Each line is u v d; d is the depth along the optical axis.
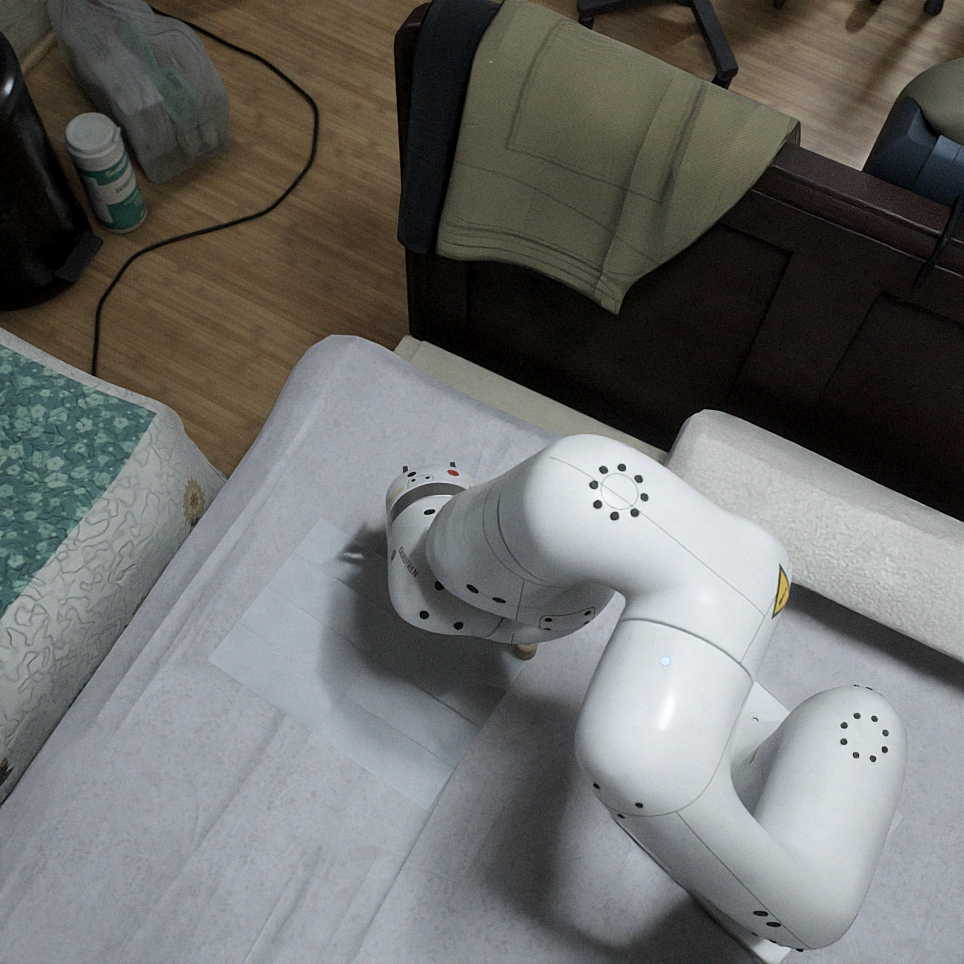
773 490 1.002
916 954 0.981
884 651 1.092
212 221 2.094
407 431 1.176
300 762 1.034
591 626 1.093
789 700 1.069
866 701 0.769
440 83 1.055
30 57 2.222
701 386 1.318
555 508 0.624
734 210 1.051
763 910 0.678
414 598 0.819
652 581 0.631
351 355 1.211
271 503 1.137
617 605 1.103
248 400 1.944
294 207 2.111
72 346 1.979
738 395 1.287
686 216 1.040
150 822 1.009
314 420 1.178
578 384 1.442
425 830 1.012
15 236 1.863
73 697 1.165
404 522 0.861
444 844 1.008
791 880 0.668
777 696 1.070
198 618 1.087
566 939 0.978
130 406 1.161
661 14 2.330
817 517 0.995
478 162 1.079
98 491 1.109
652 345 1.297
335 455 1.161
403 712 1.054
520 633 0.827
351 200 2.121
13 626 1.056
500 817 1.018
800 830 0.731
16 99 1.709
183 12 2.300
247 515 1.131
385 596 1.100
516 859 1.004
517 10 1.020
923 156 0.972
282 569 1.109
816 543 0.998
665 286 1.199
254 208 2.108
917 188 1.002
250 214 2.102
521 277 1.309
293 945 0.971
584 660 1.079
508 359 1.473
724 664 0.617
